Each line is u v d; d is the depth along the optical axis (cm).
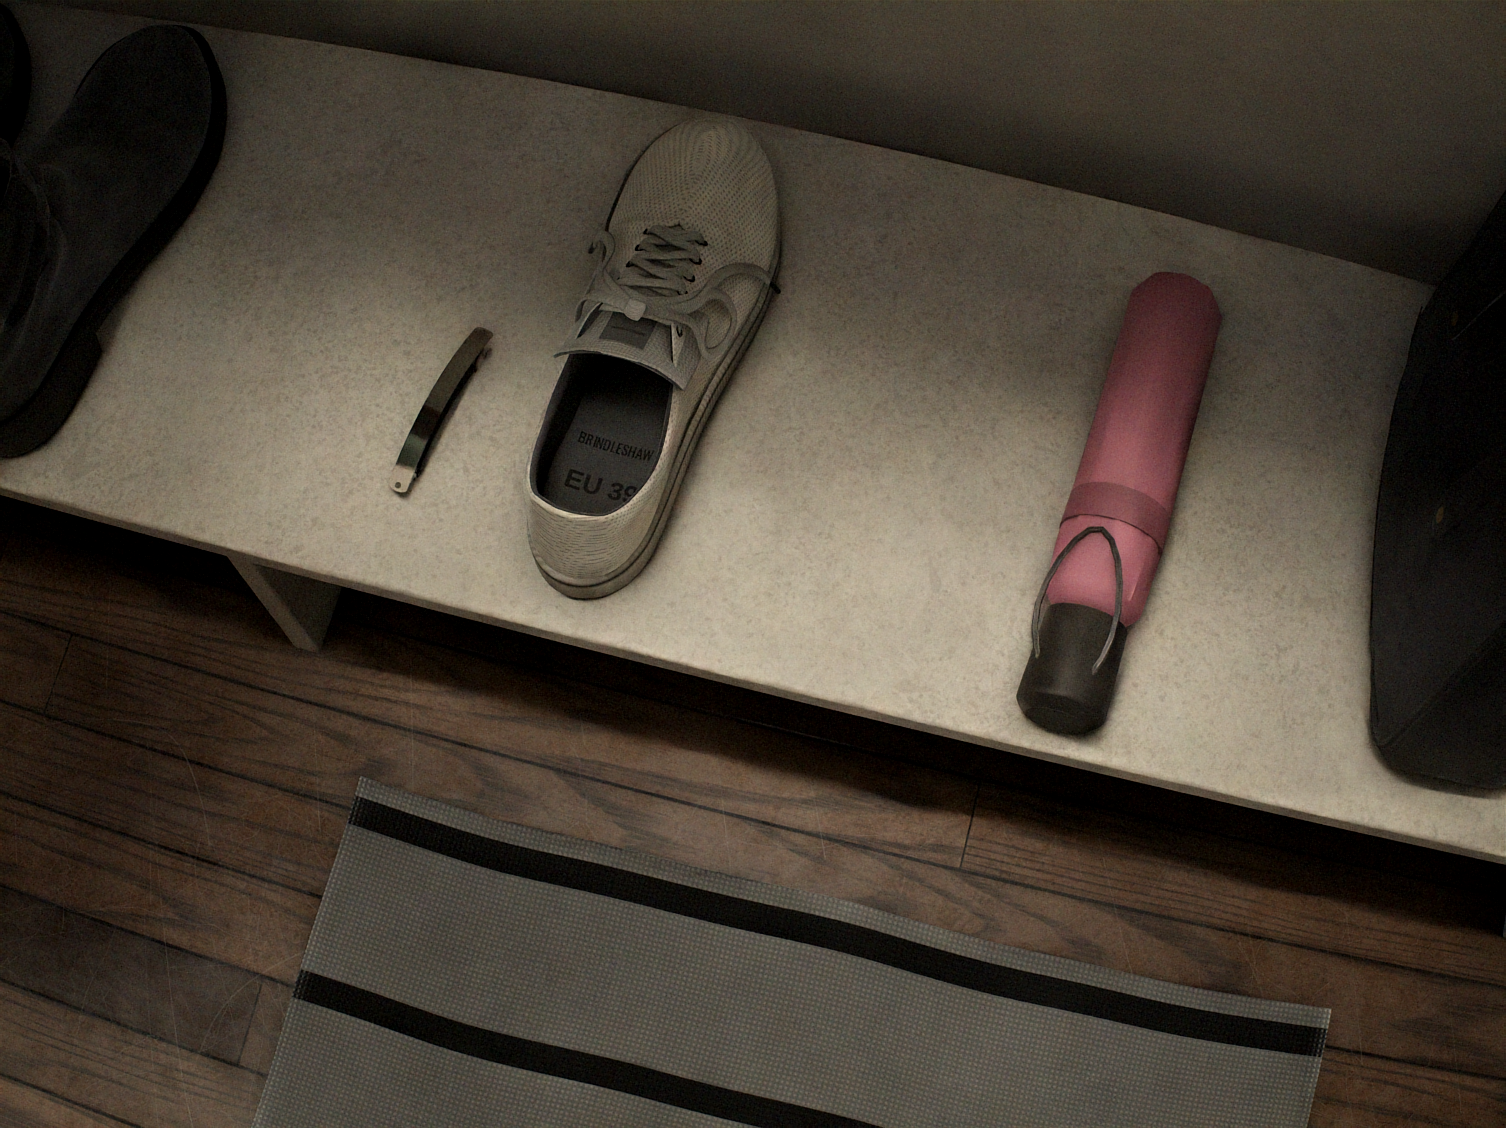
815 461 92.0
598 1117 99.4
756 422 92.8
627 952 102.8
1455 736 78.2
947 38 92.2
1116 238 96.8
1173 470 87.2
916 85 96.8
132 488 91.9
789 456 92.1
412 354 94.5
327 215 97.9
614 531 83.1
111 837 106.0
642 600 89.4
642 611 89.2
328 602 109.8
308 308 95.7
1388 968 102.2
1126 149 96.9
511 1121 99.3
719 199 92.0
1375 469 91.6
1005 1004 101.1
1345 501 90.9
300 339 95.0
